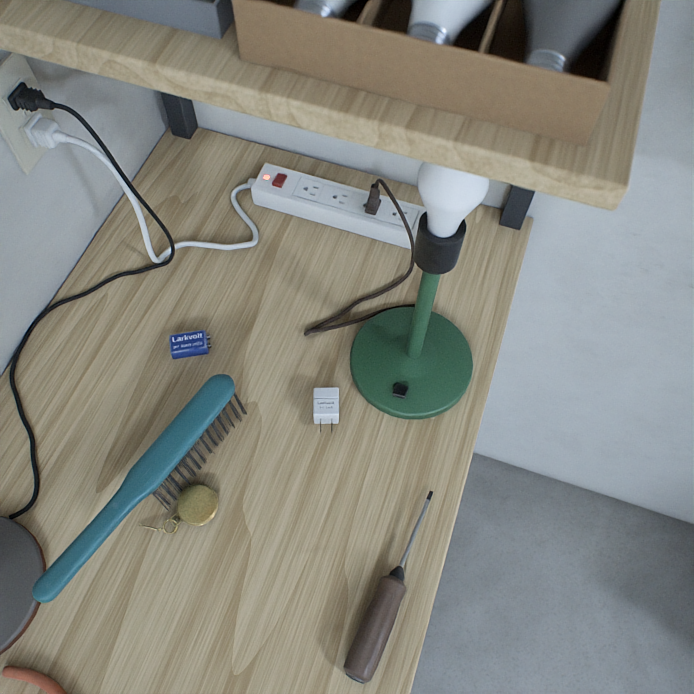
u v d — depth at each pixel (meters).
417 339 0.728
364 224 0.866
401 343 0.783
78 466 0.727
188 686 0.625
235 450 0.739
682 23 0.632
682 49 0.653
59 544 0.686
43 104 0.652
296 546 0.690
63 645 0.640
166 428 0.685
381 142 0.373
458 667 1.447
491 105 0.355
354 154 0.927
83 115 0.785
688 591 1.535
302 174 0.897
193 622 0.652
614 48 0.337
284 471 0.729
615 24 0.365
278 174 0.891
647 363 1.115
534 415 1.410
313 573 0.677
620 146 0.358
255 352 0.800
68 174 0.791
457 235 0.562
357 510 0.709
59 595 0.662
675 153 0.755
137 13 0.398
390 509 0.711
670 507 1.576
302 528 0.699
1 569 0.655
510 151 0.355
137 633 0.646
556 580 1.540
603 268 0.955
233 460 0.734
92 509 0.704
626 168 0.350
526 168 0.354
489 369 0.796
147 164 0.945
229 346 0.803
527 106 0.348
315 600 0.664
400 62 0.351
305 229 0.893
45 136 0.685
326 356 0.800
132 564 0.677
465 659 1.455
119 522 0.639
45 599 0.593
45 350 0.796
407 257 0.874
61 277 0.840
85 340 0.803
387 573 0.678
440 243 0.558
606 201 0.355
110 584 0.668
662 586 1.539
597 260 0.945
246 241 0.881
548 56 0.345
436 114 0.367
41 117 0.696
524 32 0.399
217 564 0.679
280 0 0.409
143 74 0.390
